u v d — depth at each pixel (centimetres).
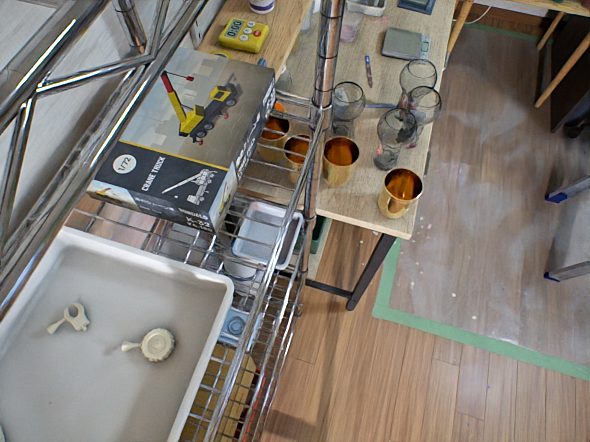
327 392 140.9
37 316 39.1
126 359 37.3
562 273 154.4
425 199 177.8
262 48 73.1
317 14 120.5
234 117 43.4
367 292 157.8
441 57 112.6
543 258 165.4
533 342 149.6
